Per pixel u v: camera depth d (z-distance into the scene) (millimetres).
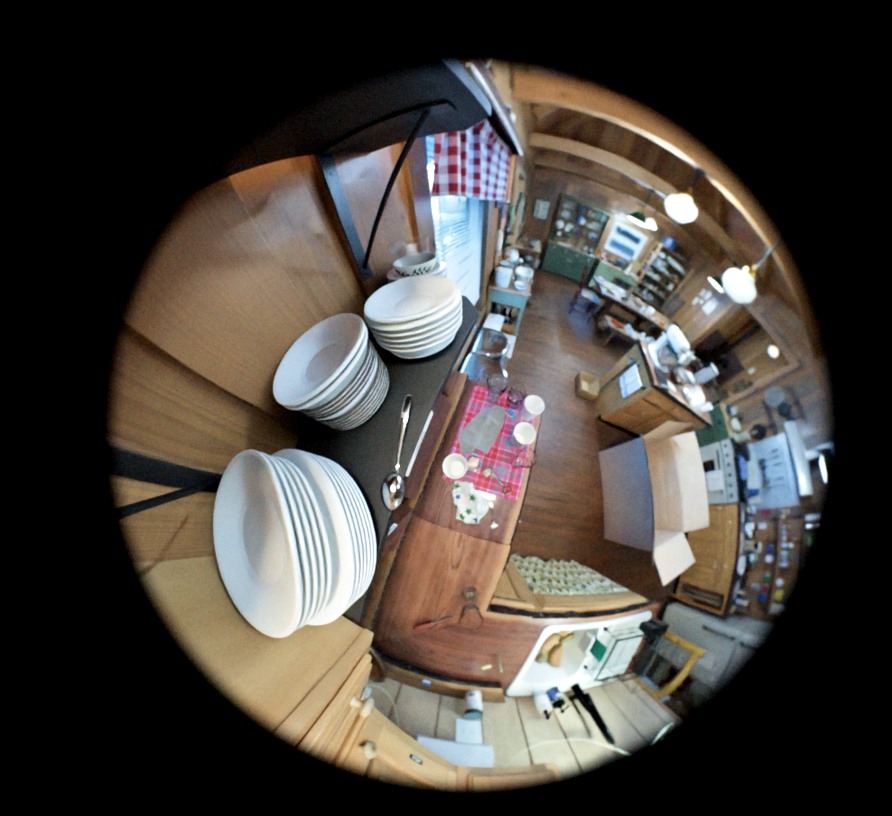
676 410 979
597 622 394
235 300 73
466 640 410
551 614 471
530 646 384
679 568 529
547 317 2497
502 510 637
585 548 1292
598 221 1774
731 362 1681
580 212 1762
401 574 527
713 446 1055
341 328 206
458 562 558
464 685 268
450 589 512
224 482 90
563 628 404
